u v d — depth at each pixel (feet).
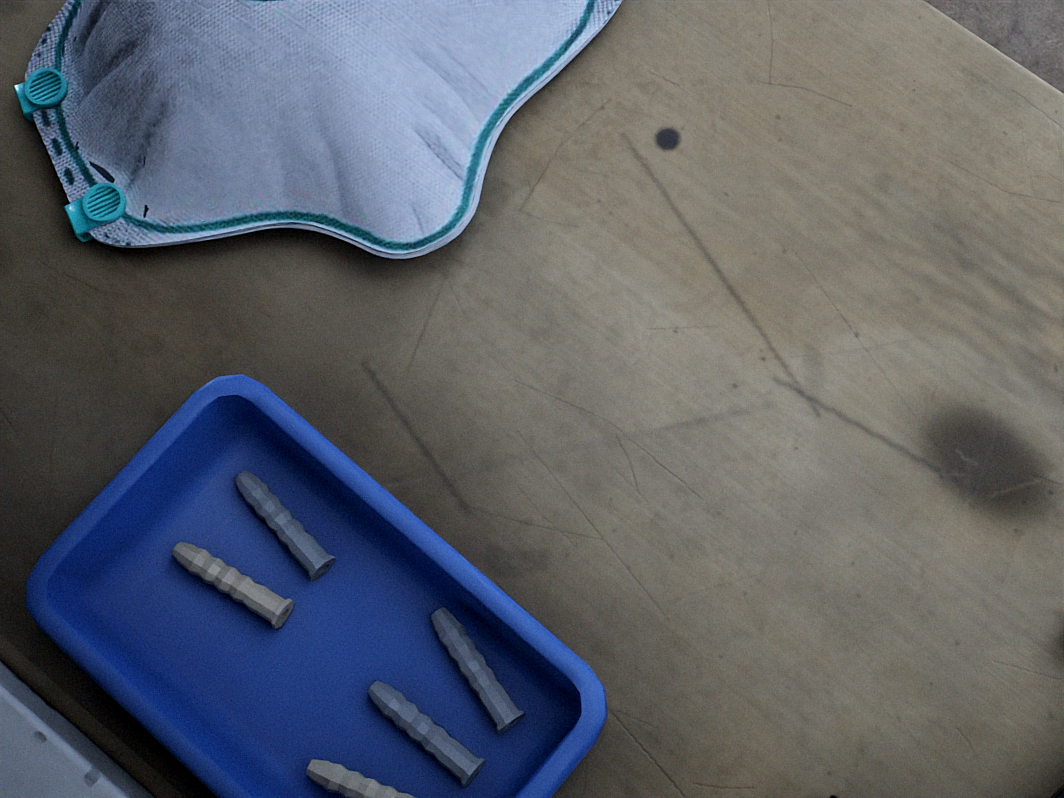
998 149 1.551
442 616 1.397
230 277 1.524
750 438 1.470
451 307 1.512
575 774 1.384
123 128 1.503
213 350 1.502
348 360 1.498
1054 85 4.544
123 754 1.395
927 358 1.490
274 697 1.398
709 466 1.463
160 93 1.464
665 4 1.603
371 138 1.460
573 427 1.476
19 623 1.430
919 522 1.445
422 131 1.478
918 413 1.475
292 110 1.457
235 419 1.452
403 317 1.509
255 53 1.440
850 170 1.547
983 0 4.627
